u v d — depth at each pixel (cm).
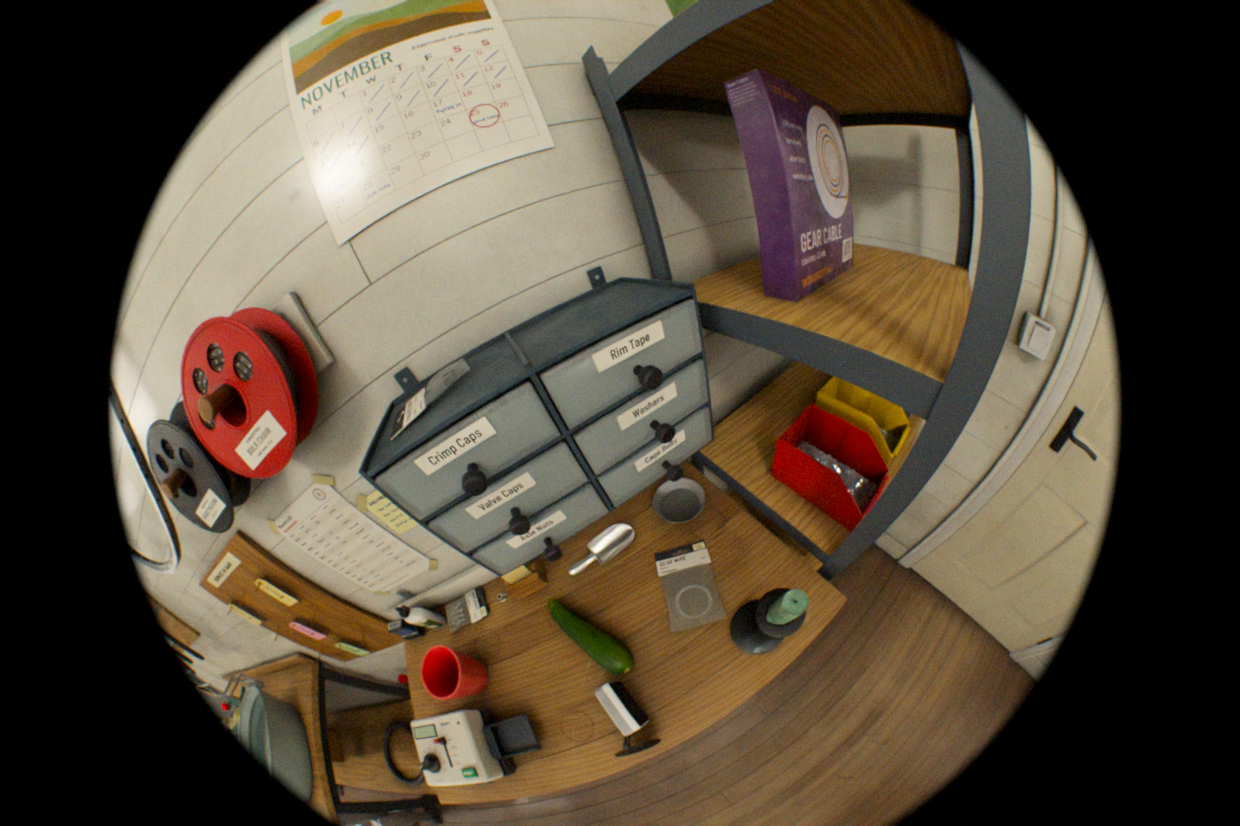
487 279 30.5
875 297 23.2
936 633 40.9
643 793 38.0
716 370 59.2
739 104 15.4
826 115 16.3
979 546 36.2
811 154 18.2
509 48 14.3
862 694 42.5
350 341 24.3
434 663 31.0
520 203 27.8
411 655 37.2
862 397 47.5
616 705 24.0
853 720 35.6
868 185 38.2
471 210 25.4
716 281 39.7
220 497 10.7
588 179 29.8
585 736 23.7
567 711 27.7
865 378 18.7
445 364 32.4
